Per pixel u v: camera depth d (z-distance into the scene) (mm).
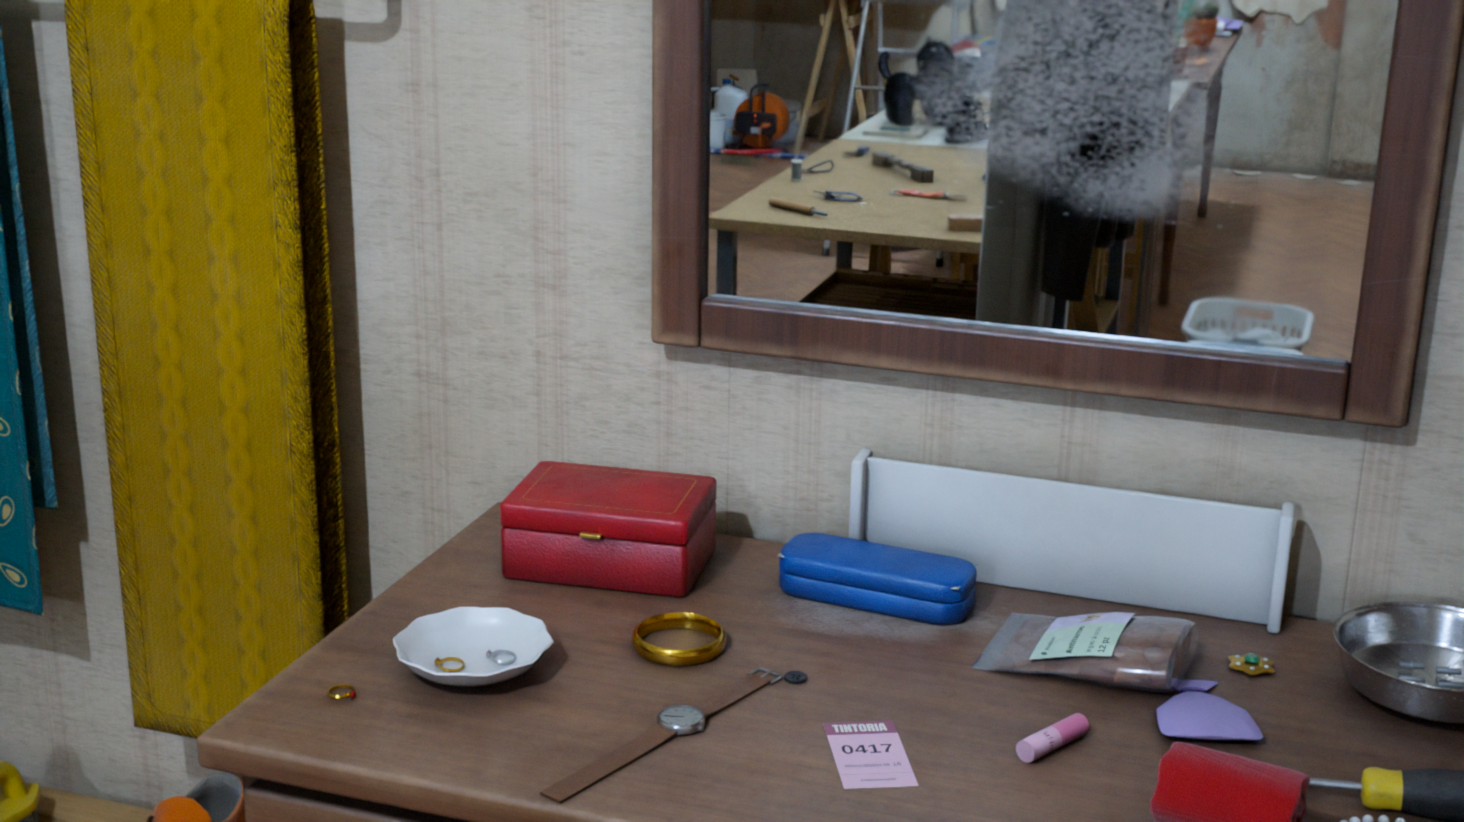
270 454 1662
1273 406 1426
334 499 1708
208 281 1627
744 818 1173
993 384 1524
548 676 1356
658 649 1373
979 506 1511
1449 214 1370
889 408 1560
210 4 1545
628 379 1632
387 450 1737
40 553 1915
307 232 1631
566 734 1273
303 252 1638
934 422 1551
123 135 1609
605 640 1415
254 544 1698
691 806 1185
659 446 1642
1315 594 1490
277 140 1561
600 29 1541
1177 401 1450
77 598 1917
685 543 1476
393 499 1752
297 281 1597
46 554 1913
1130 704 1330
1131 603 1494
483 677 1305
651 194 1572
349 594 1802
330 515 1715
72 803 1950
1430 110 1326
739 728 1286
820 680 1358
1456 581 1450
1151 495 1462
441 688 1335
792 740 1271
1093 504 1479
